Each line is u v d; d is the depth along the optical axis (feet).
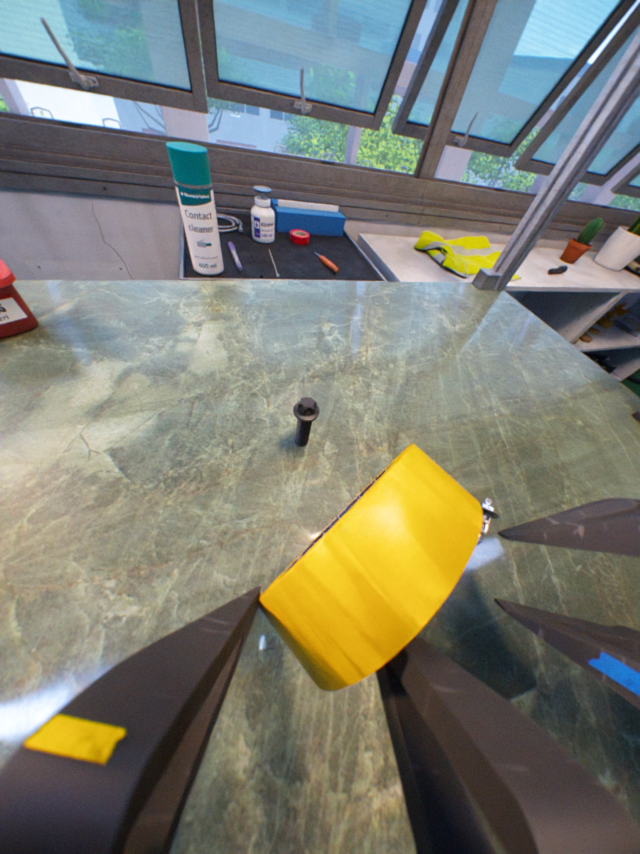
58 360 1.066
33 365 1.033
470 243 3.368
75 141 2.219
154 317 1.315
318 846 0.490
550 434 1.256
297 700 0.601
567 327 4.327
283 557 0.770
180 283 1.529
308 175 2.825
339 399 1.178
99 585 0.667
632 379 6.986
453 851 0.193
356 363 1.345
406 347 1.497
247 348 1.285
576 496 1.063
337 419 1.108
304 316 1.523
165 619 0.649
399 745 0.250
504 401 1.348
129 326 1.248
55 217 2.469
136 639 0.619
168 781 0.200
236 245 2.308
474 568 0.835
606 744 0.636
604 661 0.318
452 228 3.611
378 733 0.589
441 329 1.675
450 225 3.551
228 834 0.483
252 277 2.023
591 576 0.877
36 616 0.616
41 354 1.071
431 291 1.982
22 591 0.638
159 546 0.738
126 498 0.799
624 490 1.121
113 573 0.686
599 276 3.753
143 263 2.950
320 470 0.956
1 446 0.832
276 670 0.625
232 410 1.052
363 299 1.748
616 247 3.858
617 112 1.429
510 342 1.714
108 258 2.826
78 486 0.798
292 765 0.543
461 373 1.432
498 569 0.844
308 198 2.883
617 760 0.622
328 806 0.519
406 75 5.555
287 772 0.537
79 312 1.253
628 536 0.328
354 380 1.267
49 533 0.716
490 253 3.280
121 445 0.895
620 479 1.155
